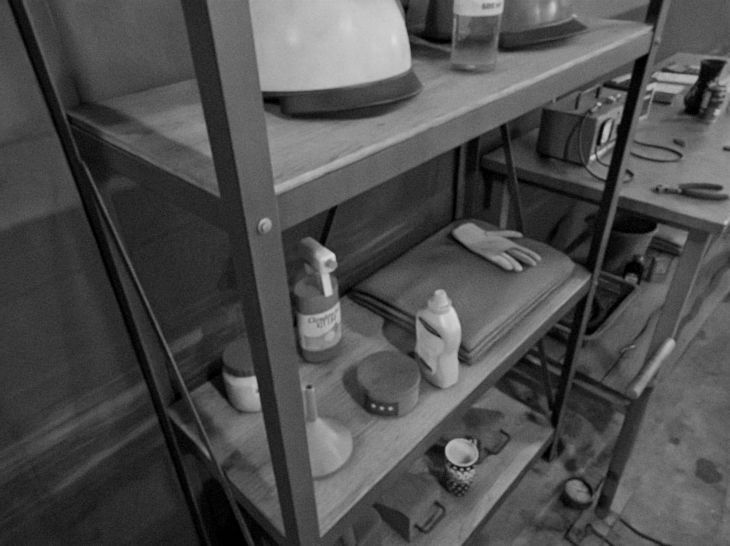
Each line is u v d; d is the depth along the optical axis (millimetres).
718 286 2039
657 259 2021
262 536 1166
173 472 1108
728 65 2192
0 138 680
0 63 653
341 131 602
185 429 958
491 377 1060
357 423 956
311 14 596
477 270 1224
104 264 836
